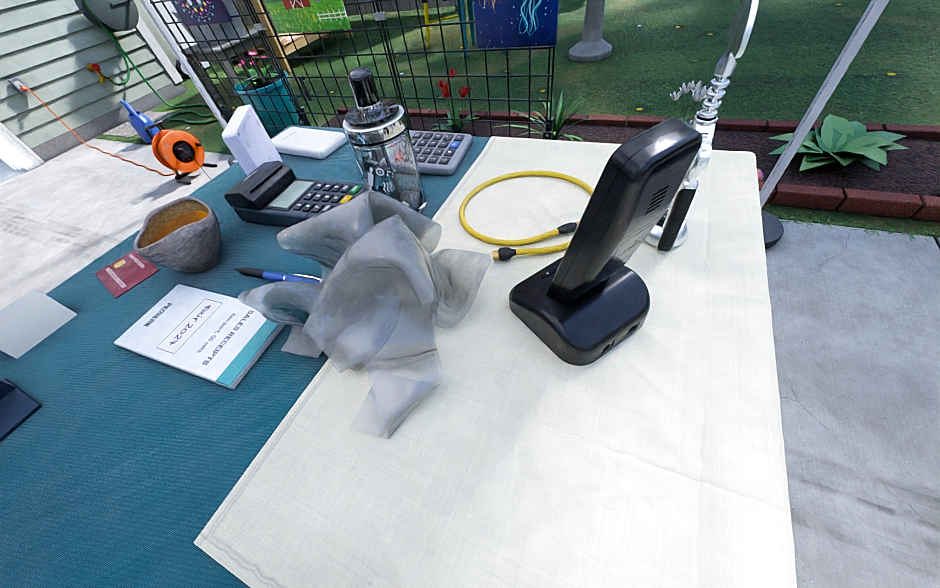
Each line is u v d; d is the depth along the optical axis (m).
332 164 0.558
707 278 0.306
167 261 0.383
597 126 1.925
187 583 0.218
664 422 0.236
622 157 0.160
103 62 3.219
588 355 0.259
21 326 0.378
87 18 3.005
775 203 1.378
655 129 0.164
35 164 2.970
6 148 2.815
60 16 2.932
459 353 0.295
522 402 0.260
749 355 0.253
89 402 0.322
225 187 0.562
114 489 0.265
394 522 0.222
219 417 0.291
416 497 0.229
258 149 0.509
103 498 0.261
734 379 0.245
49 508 0.263
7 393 0.338
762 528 0.190
